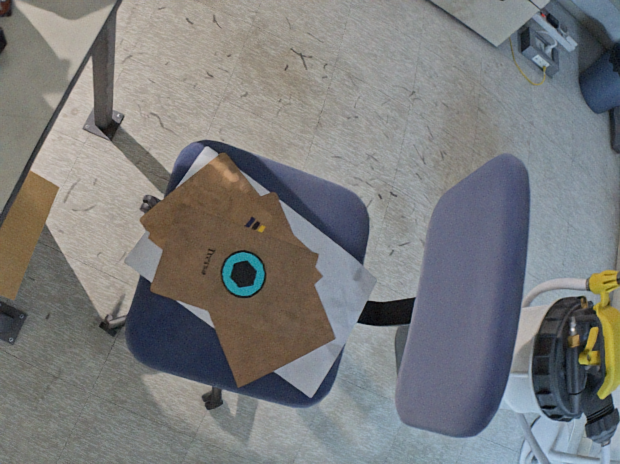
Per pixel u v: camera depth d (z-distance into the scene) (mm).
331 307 891
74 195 1407
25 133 659
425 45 1527
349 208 930
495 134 1464
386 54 1513
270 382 867
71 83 676
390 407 1287
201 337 884
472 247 602
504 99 1495
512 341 465
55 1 700
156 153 1432
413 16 1552
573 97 1515
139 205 1402
